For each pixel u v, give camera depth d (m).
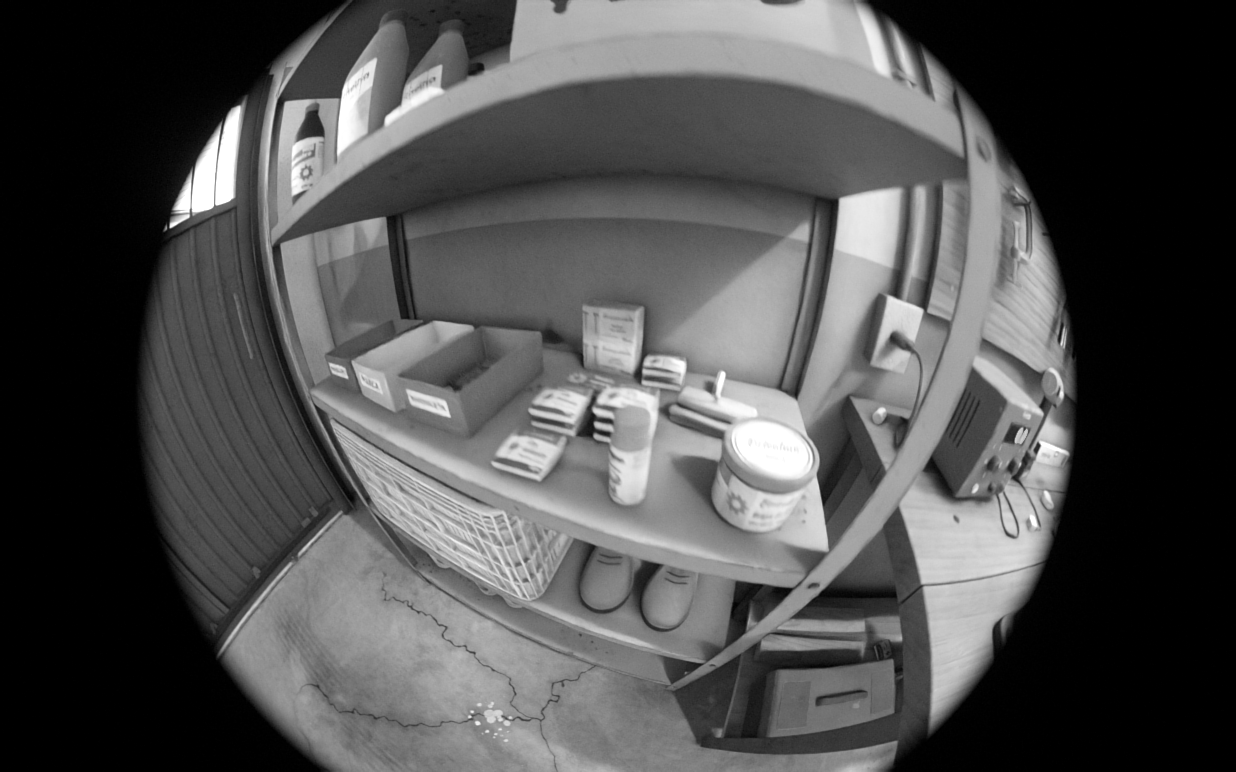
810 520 0.280
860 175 0.173
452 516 0.456
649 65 0.097
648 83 0.111
